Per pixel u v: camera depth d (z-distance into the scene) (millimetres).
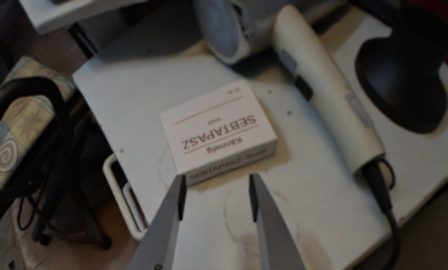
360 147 113
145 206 249
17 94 440
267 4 134
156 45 278
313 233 158
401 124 103
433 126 76
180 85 249
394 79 91
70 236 880
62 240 1139
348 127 118
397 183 111
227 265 196
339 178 147
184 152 209
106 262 994
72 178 980
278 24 141
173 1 276
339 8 135
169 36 269
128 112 282
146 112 268
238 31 158
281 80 183
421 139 91
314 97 140
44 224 1105
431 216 168
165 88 259
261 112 173
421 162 93
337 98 119
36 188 655
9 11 1350
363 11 115
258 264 182
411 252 239
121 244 971
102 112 306
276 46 157
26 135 618
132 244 946
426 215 179
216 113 196
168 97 255
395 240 104
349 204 140
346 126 119
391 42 78
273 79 188
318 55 122
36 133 610
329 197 152
